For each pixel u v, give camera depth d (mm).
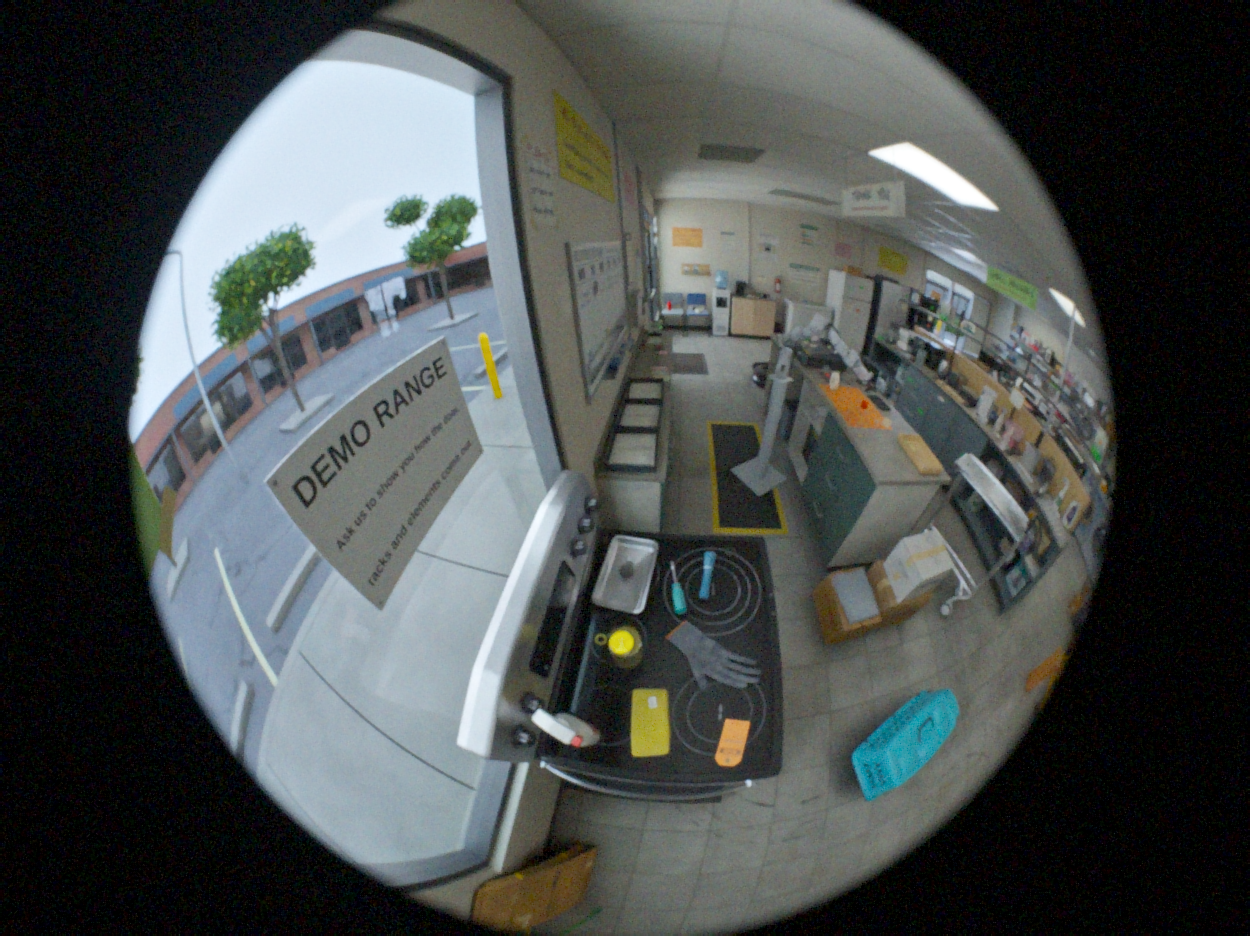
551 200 750
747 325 5627
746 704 525
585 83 760
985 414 1429
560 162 743
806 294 5326
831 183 2018
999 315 3188
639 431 1676
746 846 437
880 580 1289
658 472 1436
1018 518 669
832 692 1085
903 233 3046
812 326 1448
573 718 460
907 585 1069
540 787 648
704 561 872
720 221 4842
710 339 5752
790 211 4349
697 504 2426
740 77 616
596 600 797
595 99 942
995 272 1049
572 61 547
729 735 468
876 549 1530
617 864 439
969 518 1558
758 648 641
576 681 620
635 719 514
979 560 1284
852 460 1498
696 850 483
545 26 273
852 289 4355
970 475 1070
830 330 1442
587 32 348
